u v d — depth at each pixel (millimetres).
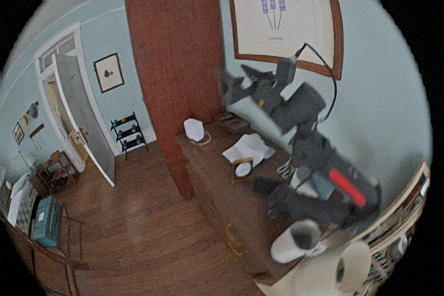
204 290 729
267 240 368
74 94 1109
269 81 260
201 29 690
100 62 1420
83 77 1366
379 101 191
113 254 931
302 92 189
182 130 1033
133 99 2053
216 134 894
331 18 197
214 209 731
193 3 554
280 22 398
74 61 1057
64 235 896
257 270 449
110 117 1976
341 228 183
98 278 620
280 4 330
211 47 792
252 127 954
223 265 922
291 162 221
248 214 459
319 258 230
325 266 175
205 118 1077
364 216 135
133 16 457
